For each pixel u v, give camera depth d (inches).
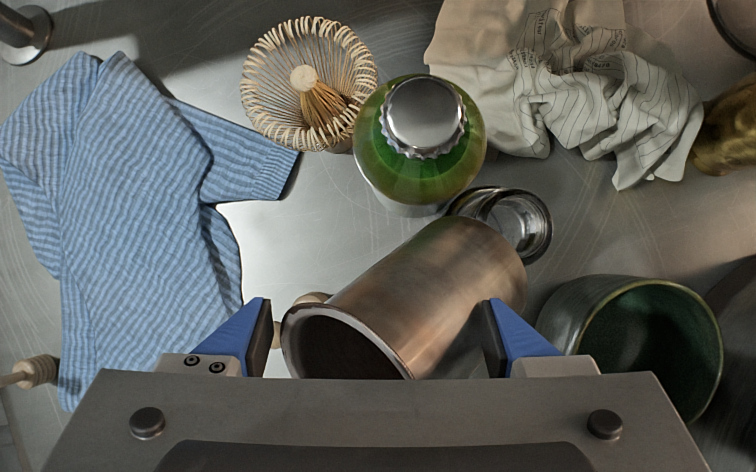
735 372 9.24
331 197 13.17
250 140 12.90
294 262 13.13
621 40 12.13
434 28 13.27
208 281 12.52
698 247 12.83
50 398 13.19
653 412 3.47
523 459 2.52
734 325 10.14
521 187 13.03
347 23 13.34
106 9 13.59
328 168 13.20
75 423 3.27
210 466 2.41
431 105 6.75
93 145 12.37
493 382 3.81
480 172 13.08
